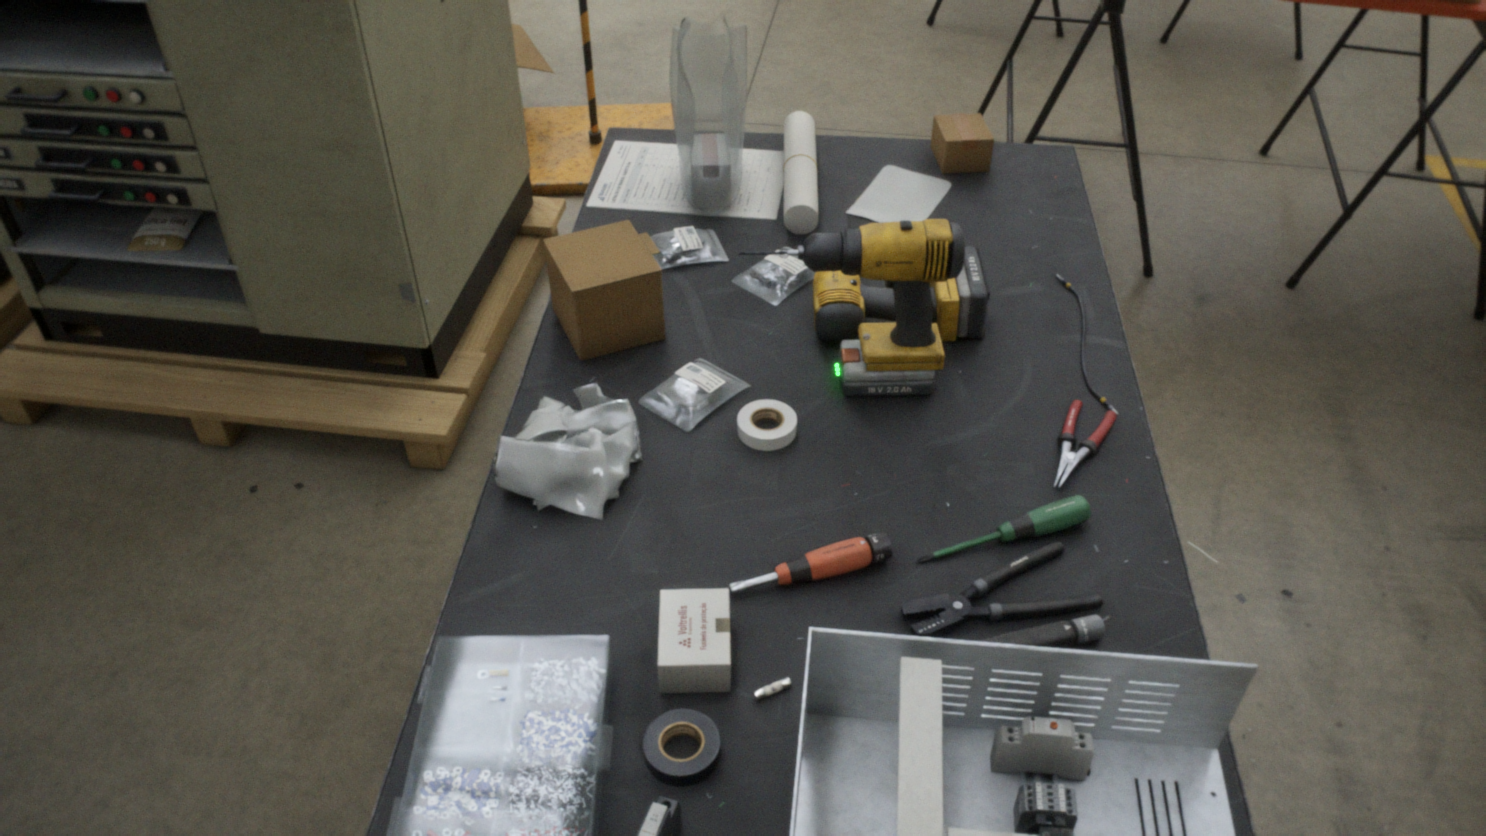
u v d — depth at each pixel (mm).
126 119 2270
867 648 1031
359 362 2645
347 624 2270
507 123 2926
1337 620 2279
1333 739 2076
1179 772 1057
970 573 1262
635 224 1781
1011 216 1801
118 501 2517
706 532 1307
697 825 1041
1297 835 1937
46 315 2693
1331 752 2056
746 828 1039
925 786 911
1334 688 2159
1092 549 1288
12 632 2247
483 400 2771
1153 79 4065
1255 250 3260
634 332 1539
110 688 2152
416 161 2398
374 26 2144
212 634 2249
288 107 2202
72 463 2605
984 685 1048
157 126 2269
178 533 2447
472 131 2694
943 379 1507
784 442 1406
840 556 1240
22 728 2084
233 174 2324
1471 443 2664
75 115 2284
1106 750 1075
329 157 2264
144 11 2426
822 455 1400
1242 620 2281
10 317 2934
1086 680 1028
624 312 1512
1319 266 3203
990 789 1046
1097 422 1445
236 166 2310
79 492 2537
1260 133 3776
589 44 3412
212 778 2014
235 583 2346
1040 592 1242
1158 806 1032
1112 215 3392
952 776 1056
